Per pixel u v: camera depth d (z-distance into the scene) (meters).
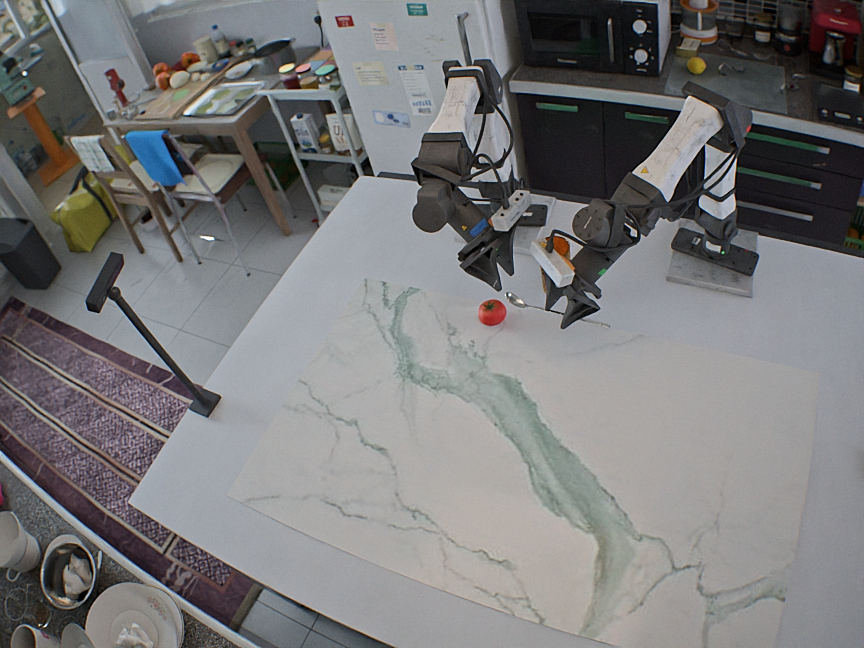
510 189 1.347
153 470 1.199
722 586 0.826
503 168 1.297
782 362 1.064
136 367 2.662
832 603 0.747
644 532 0.922
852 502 0.846
